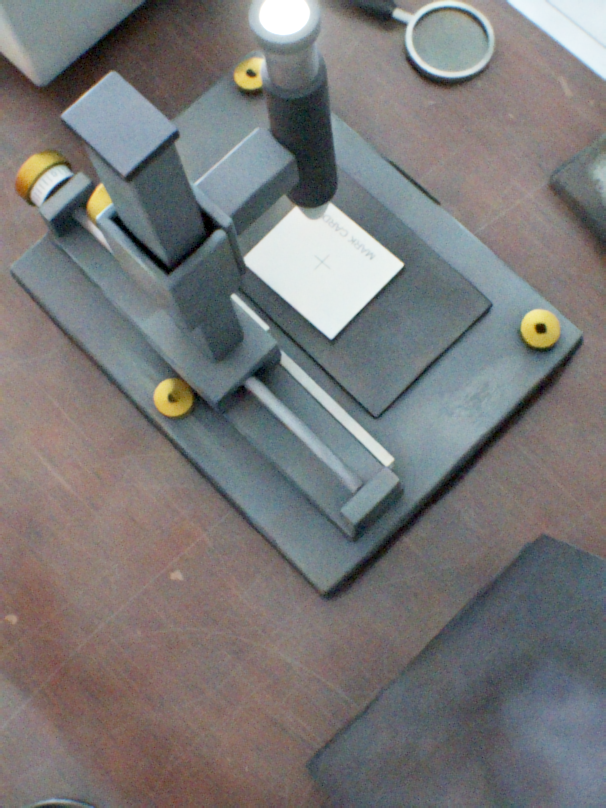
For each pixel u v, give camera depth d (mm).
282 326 681
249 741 654
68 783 655
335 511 636
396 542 678
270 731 655
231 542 685
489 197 729
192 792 649
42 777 656
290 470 644
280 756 651
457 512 680
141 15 781
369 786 527
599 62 1701
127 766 655
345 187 701
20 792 655
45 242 709
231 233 506
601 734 446
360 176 706
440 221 695
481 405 664
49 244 709
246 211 525
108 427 708
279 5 450
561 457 684
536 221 723
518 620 551
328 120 518
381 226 693
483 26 755
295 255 690
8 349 725
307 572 648
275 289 685
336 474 626
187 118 724
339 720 654
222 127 721
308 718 656
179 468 698
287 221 696
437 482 657
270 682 662
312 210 598
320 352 676
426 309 678
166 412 664
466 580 670
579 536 671
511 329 675
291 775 648
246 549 683
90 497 697
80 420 710
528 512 677
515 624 550
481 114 744
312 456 645
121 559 686
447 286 681
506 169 733
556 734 465
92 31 748
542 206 725
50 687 670
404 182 703
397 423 665
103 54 775
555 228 721
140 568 684
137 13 782
